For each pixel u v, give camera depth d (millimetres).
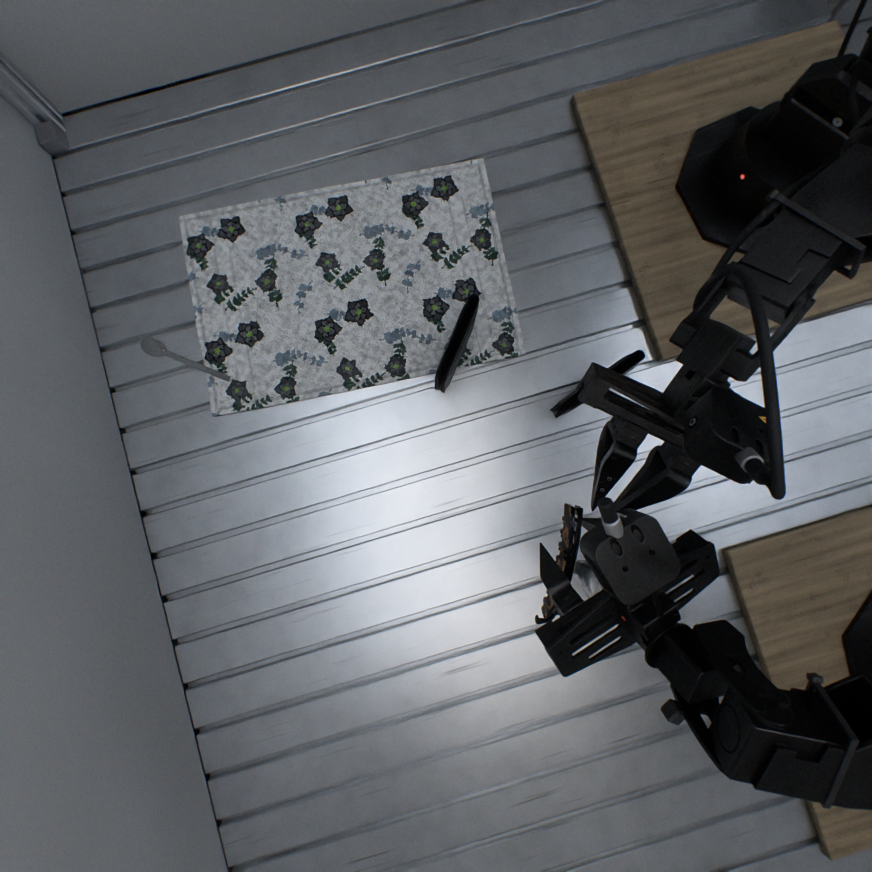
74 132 732
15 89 651
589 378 392
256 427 698
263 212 717
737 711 294
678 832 660
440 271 710
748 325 691
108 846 482
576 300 722
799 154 613
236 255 713
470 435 696
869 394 698
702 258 698
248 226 716
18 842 400
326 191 719
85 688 510
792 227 330
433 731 666
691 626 686
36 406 555
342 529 687
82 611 535
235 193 724
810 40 723
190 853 593
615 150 711
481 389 701
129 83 719
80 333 674
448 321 704
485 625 676
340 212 717
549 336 706
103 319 711
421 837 656
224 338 703
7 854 389
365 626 677
